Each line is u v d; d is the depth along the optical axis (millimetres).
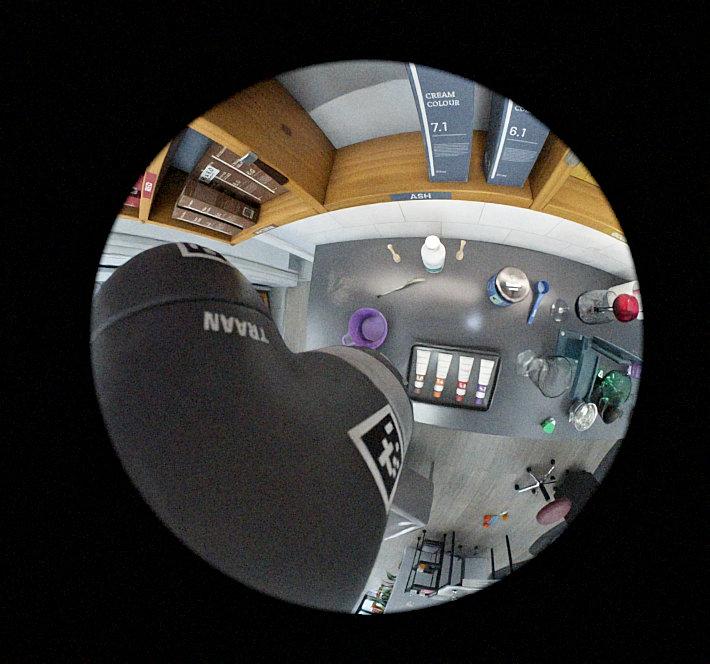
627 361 122
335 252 632
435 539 1412
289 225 481
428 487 1067
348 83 76
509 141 63
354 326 577
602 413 233
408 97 91
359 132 158
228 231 279
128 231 333
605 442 621
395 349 570
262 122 81
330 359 62
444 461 1378
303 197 184
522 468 1056
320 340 683
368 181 179
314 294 681
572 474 712
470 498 1261
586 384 248
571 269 315
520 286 334
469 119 60
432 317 518
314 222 467
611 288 232
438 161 116
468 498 1270
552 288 355
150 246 507
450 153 102
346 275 620
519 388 419
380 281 573
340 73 61
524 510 977
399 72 57
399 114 120
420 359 526
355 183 186
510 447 1125
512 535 979
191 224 214
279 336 50
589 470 668
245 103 54
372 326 591
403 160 158
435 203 318
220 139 65
